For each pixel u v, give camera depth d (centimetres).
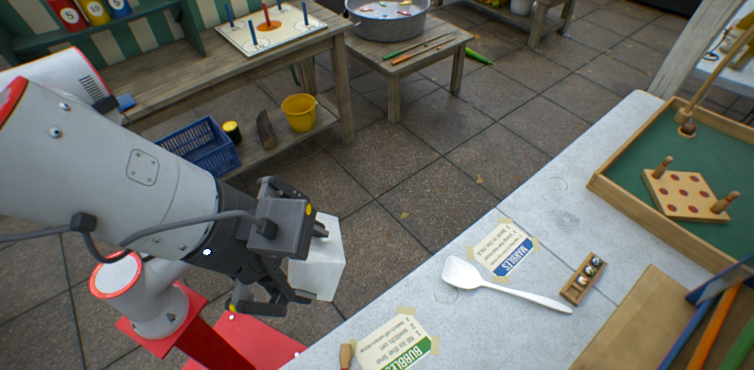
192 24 141.1
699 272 81.3
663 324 72.0
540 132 227.0
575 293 78.9
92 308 156.3
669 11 351.4
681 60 127.7
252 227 27.6
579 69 276.5
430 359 72.0
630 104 126.1
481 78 268.3
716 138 110.2
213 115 249.0
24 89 18.5
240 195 31.2
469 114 240.2
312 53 169.1
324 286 42.0
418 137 226.7
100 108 57.3
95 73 55.3
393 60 208.0
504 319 76.8
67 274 168.8
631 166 103.0
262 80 275.4
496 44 303.2
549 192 99.8
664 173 97.8
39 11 128.6
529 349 72.2
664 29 324.1
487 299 80.1
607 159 99.3
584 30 322.2
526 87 261.0
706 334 53.5
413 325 76.9
